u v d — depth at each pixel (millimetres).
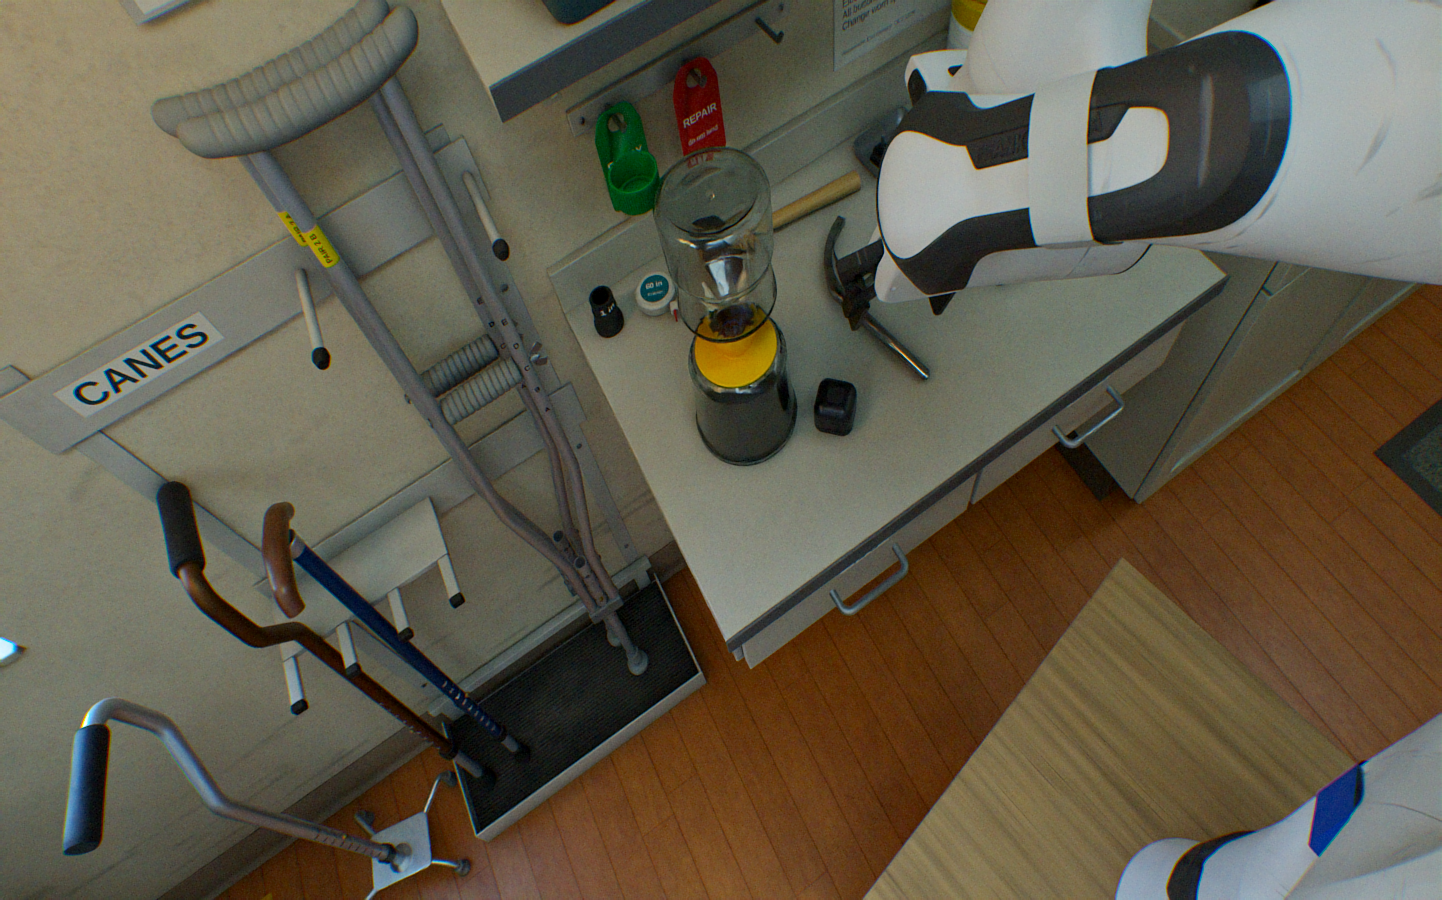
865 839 1517
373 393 1026
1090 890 704
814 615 1011
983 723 1581
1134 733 756
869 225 1099
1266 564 1646
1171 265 1007
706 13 927
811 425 971
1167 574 1663
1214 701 759
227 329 851
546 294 1077
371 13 706
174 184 739
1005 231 381
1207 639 785
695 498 947
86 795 869
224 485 992
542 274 1051
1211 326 1250
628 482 1488
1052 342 979
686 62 936
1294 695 1530
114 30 642
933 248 433
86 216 717
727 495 943
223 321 843
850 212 1114
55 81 643
